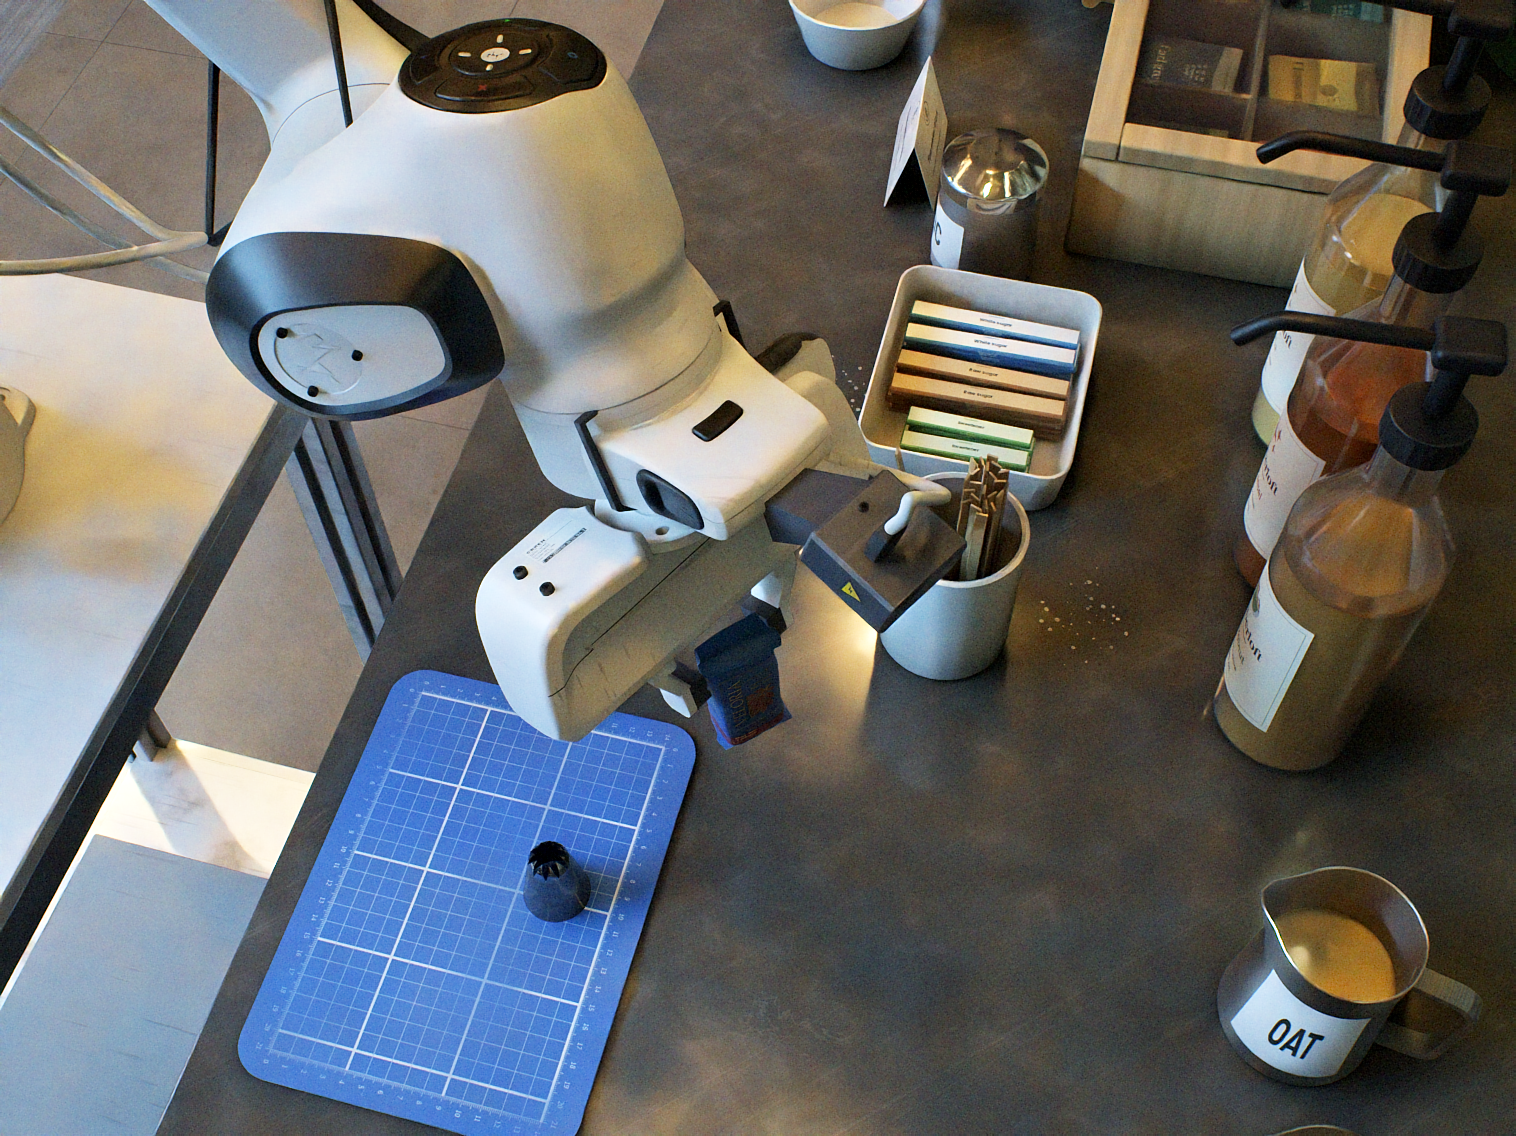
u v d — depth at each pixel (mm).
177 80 2655
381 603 1379
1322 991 751
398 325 620
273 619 2092
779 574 795
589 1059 848
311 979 875
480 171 590
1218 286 1128
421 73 597
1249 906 886
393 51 698
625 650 731
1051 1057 845
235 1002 872
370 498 1309
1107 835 910
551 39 606
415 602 1006
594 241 609
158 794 1795
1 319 1167
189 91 2640
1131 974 867
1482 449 1047
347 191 613
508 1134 828
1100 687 961
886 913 889
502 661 719
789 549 782
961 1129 826
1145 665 968
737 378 673
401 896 899
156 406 1120
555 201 597
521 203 596
